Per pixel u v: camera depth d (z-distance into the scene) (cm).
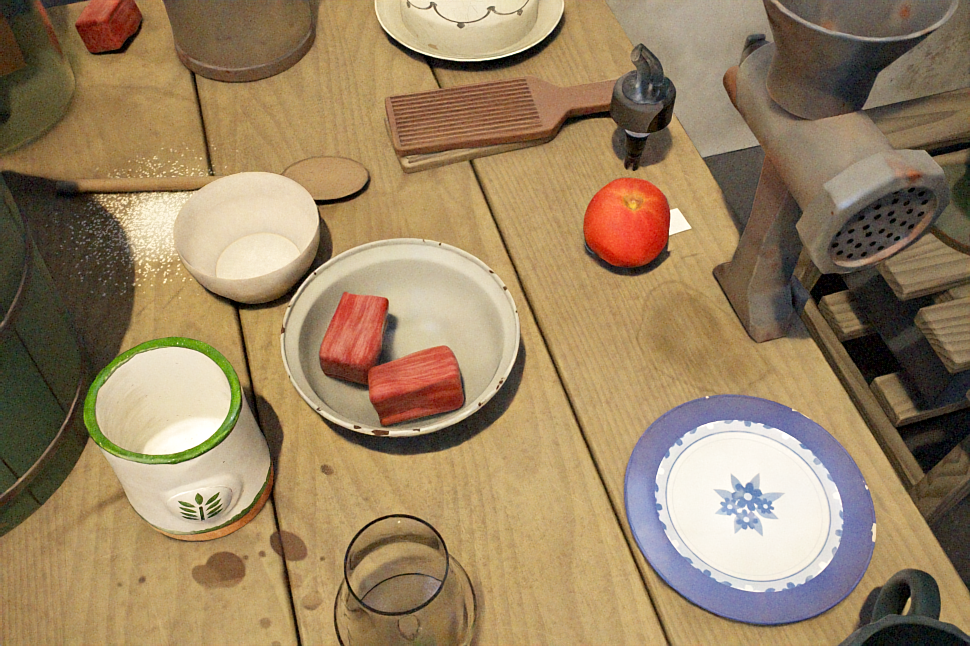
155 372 54.7
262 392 62.6
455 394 58.7
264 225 69.9
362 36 84.4
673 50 121.6
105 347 64.7
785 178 53.0
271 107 78.9
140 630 53.4
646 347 64.8
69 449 58.3
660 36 119.0
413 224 71.4
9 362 49.7
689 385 63.1
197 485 51.3
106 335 65.3
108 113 78.4
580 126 77.7
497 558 56.0
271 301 67.1
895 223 50.6
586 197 73.0
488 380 60.4
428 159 74.1
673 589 54.9
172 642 53.0
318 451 60.1
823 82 49.1
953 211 112.8
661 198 65.9
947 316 106.1
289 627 53.5
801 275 140.7
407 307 65.2
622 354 64.5
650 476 57.7
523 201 72.8
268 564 55.7
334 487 58.6
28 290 50.8
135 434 56.6
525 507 57.9
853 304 139.0
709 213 72.1
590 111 76.8
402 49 83.4
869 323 137.0
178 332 65.5
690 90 128.4
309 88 80.3
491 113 75.5
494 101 76.5
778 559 55.1
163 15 86.1
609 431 61.0
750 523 56.5
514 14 80.2
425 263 63.8
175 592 54.7
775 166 54.2
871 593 54.8
